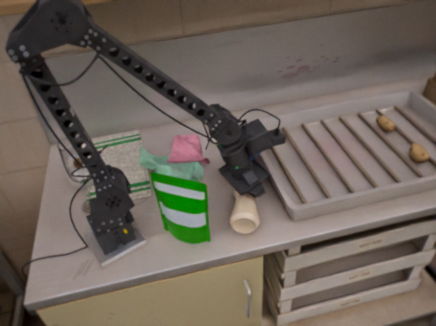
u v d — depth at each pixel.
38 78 0.649
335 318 1.473
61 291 0.860
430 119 1.248
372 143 1.195
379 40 1.348
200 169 1.152
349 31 1.298
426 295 1.523
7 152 1.308
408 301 1.508
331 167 1.121
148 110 1.307
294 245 0.942
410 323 1.662
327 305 1.437
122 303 0.928
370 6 1.284
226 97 1.347
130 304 0.938
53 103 0.714
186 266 0.893
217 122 0.806
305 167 1.128
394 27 1.329
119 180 0.853
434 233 1.302
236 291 1.015
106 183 0.812
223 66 1.270
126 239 0.926
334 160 1.144
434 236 1.323
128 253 0.930
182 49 1.200
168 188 0.859
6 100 1.195
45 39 0.592
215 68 1.267
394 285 1.471
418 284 1.508
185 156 1.197
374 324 1.446
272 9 1.212
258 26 1.213
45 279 0.887
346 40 1.317
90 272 0.894
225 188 1.085
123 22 1.130
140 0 1.103
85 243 0.919
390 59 1.410
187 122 1.358
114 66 1.183
